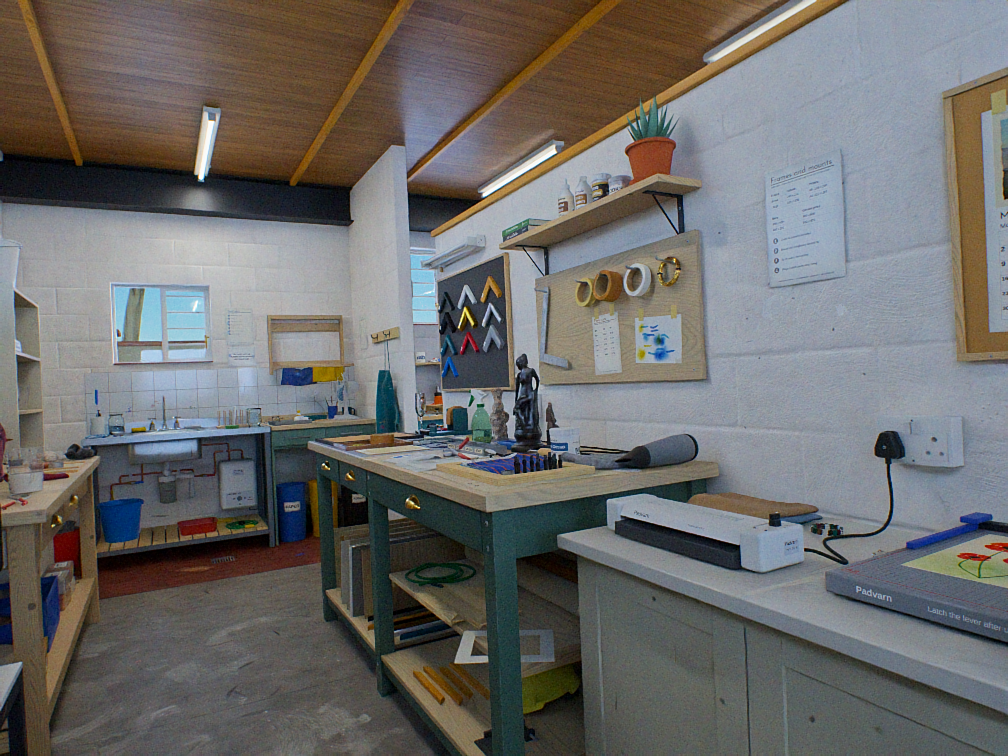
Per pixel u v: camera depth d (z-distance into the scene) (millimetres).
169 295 5060
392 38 3155
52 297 4609
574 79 3688
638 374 2093
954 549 1068
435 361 5818
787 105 1583
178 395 4981
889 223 1376
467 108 4016
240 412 5077
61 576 2779
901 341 1366
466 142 4591
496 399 2572
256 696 2407
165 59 3235
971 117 1209
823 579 1073
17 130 3976
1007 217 1163
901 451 1314
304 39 3122
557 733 1782
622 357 2161
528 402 2308
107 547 4246
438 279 3588
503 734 1499
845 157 1458
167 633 3084
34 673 1788
